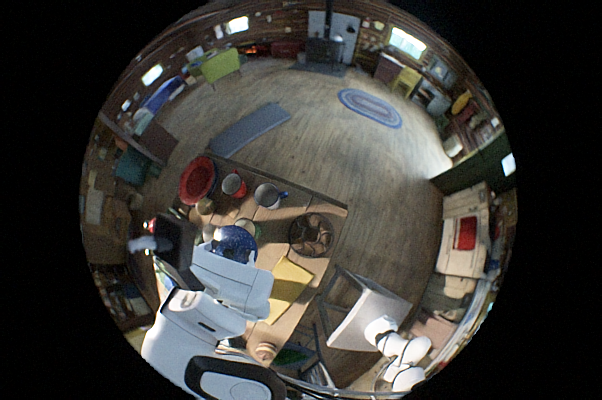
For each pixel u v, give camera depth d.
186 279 0.089
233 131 1.447
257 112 1.521
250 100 1.680
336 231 0.503
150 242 0.052
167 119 1.803
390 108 1.662
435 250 1.130
